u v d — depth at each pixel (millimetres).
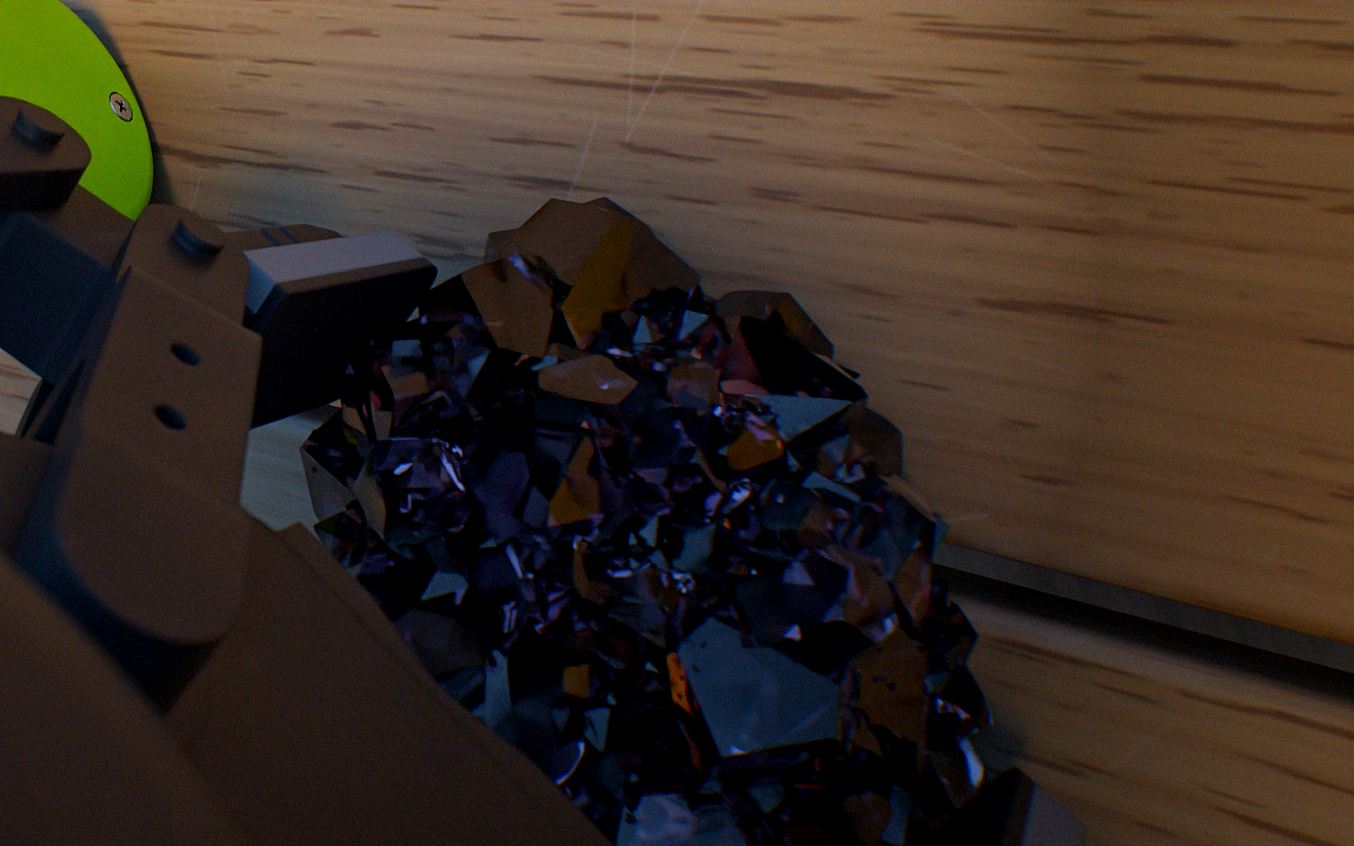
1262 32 138
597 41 177
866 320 158
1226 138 139
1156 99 143
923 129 155
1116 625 150
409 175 192
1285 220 137
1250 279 138
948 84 154
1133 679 143
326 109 200
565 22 179
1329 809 134
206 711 80
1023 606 153
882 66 158
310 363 155
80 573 73
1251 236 138
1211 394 140
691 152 170
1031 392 149
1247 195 138
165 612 74
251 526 84
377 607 101
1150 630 150
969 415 152
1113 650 145
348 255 151
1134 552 144
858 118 159
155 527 80
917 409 155
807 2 162
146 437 91
